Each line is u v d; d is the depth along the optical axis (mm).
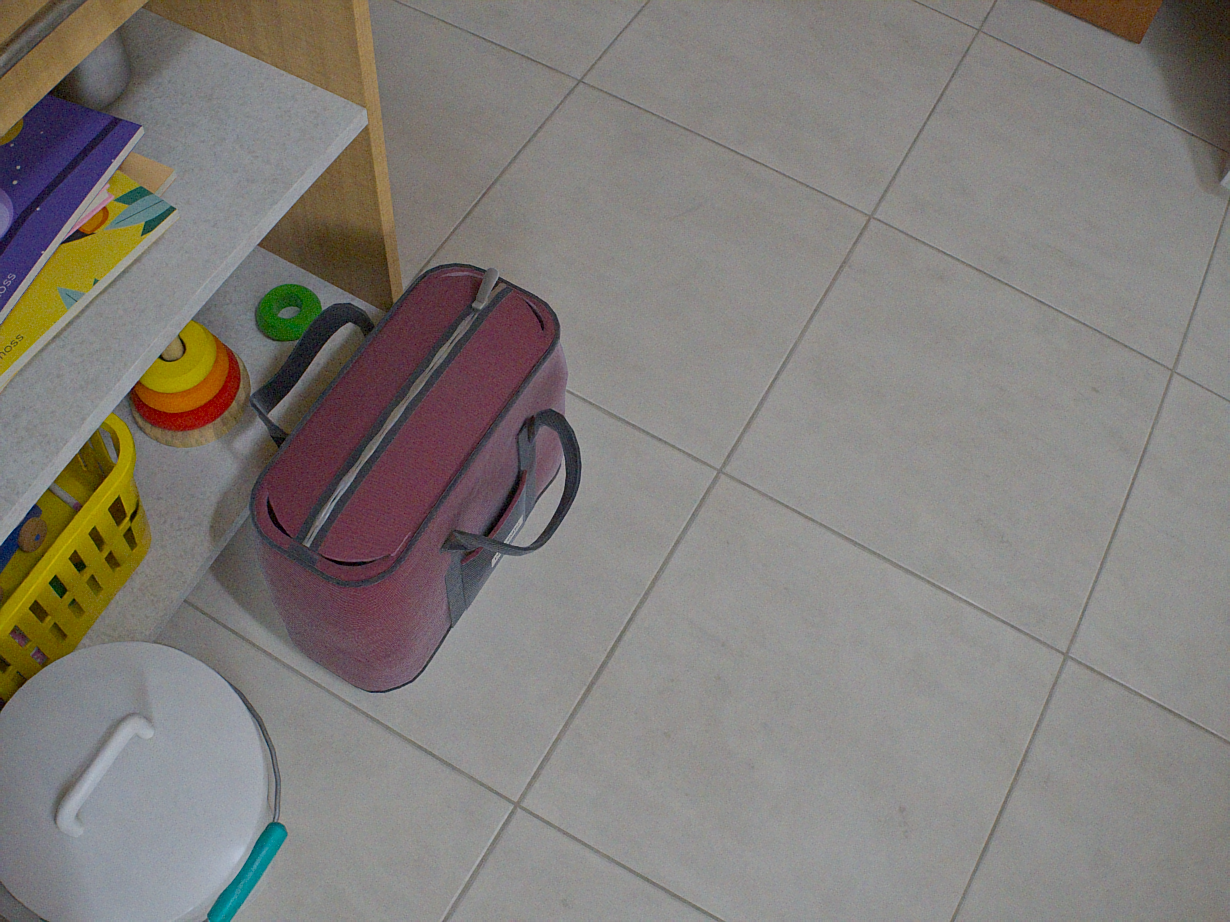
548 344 1027
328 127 964
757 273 1394
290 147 952
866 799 1125
